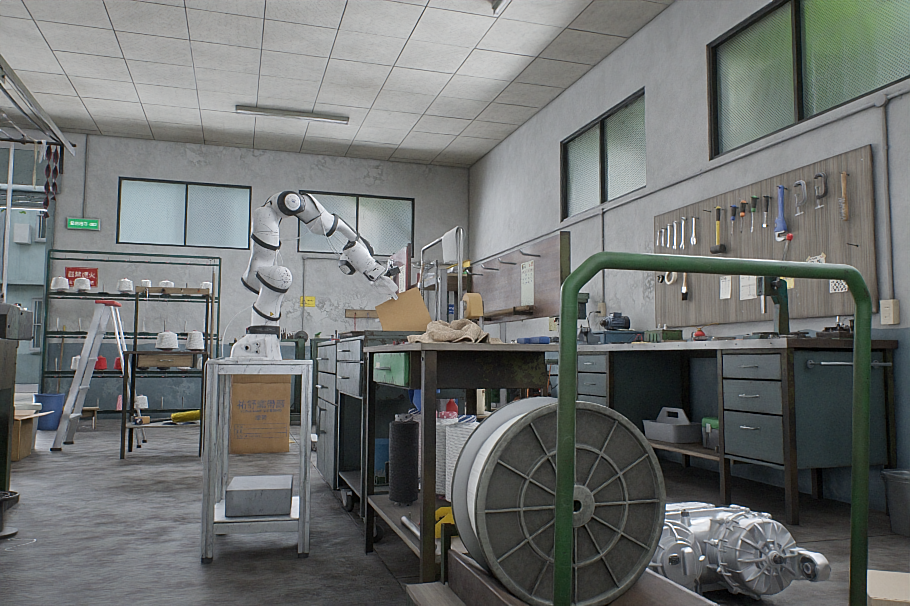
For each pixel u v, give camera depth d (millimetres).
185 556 2705
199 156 9159
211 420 2663
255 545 2869
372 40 6155
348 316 9561
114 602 2195
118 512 3463
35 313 19934
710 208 4923
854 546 1173
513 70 6775
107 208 8790
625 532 1611
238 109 7756
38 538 2961
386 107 7797
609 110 6423
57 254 8588
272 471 4735
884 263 3623
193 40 6175
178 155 9084
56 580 2407
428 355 1978
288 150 9440
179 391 8882
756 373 3522
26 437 5348
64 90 7347
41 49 6372
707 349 4202
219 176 9215
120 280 8035
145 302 8841
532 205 7998
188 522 3262
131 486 4160
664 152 5534
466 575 1651
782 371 3352
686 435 4561
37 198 8527
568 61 6566
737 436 3641
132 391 5707
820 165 4000
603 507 1599
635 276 5886
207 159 9186
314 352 8060
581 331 5226
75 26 5924
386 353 2416
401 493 2570
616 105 6298
